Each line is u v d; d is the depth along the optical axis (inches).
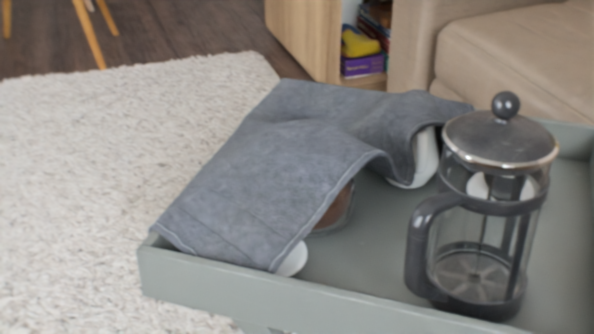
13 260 55.29
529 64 51.20
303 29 84.39
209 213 27.91
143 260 26.51
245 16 109.17
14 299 51.31
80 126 74.79
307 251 29.63
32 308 50.52
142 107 78.80
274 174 28.35
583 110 45.77
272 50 96.90
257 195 27.99
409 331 24.02
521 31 55.90
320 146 28.84
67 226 59.42
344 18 91.86
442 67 60.23
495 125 23.17
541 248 29.94
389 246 29.97
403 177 31.59
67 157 69.52
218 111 78.60
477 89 55.28
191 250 27.09
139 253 26.38
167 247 28.10
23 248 56.81
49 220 60.21
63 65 91.70
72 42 98.89
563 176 35.05
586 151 35.99
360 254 29.48
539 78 49.70
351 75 82.90
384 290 27.52
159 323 48.97
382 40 84.54
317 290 24.49
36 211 61.09
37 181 65.21
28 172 66.81
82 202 62.30
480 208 23.13
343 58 82.39
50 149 70.69
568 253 29.66
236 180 28.74
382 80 82.94
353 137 29.88
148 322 49.61
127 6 112.91
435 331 23.64
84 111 77.98
